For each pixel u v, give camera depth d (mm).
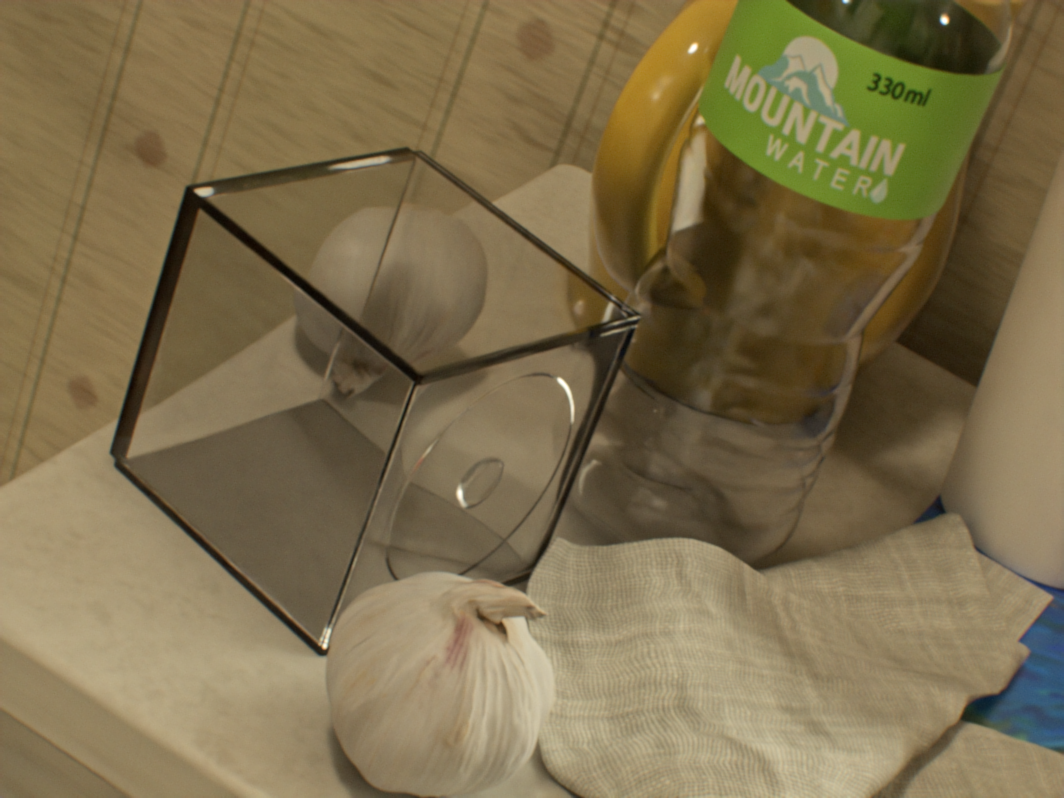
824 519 688
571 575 616
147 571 566
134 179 936
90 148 941
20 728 574
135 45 916
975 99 573
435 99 867
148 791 528
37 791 578
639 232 635
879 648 629
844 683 595
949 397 778
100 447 601
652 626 597
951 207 695
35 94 945
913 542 671
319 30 879
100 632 542
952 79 563
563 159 852
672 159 679
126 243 948
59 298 972
